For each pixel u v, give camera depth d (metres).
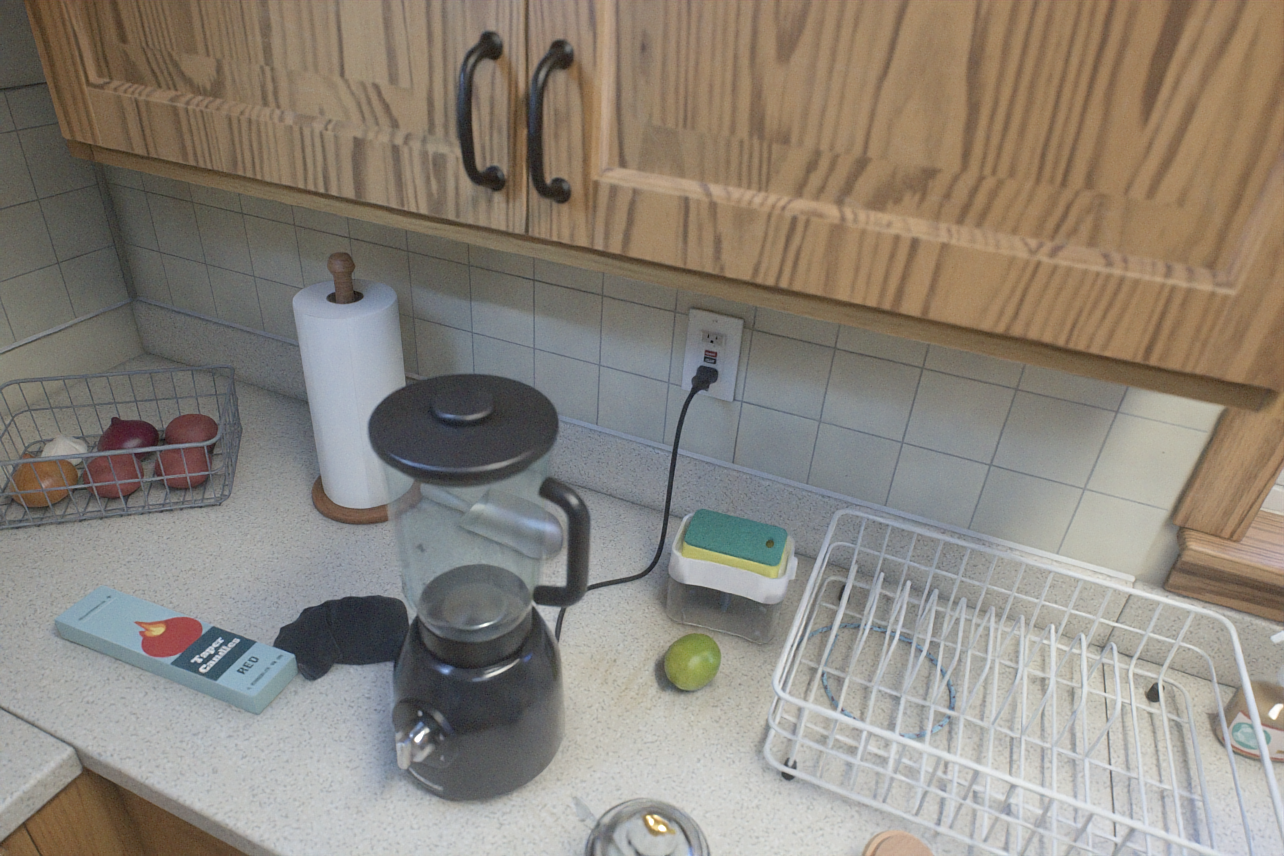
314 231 1.219
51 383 1.362
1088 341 0.562
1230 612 0.925
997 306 0.575
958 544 0.968
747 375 1.041
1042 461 0.940
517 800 0.792
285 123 0.750
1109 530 0.946
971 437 0.961
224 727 0.842
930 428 0.976
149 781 0.788
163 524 1.102
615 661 0.945
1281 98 0.469
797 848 0.766
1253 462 0.848
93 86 0.825
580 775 0.818
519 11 0.615
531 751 0.777
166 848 0.946
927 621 1.028
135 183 1.324
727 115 0.590
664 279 0.692
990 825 0.739
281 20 0.702
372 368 1.032
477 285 1.145
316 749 0.826
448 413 0.632
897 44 0.527
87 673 0.889
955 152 0.542
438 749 0.744
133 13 0.762
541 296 1.111
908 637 1.003
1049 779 0.845
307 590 1.013
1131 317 0.545
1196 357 0.540
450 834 0.759
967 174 0.546
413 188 0.726
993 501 0.986
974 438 0.960
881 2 0.520
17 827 0.817
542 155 0.617
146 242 1.378
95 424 1.293
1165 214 0.513
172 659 0.875
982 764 0.855
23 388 1.322
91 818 0.897
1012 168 0.533
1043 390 0.903
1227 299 0.518
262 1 0.701
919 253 0.580
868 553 1.076
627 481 1.183
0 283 1.242
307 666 0.911
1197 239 0.515
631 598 1.034
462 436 0.628
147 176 1.306
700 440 1.115
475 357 1.206
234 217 1.271
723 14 0.560
